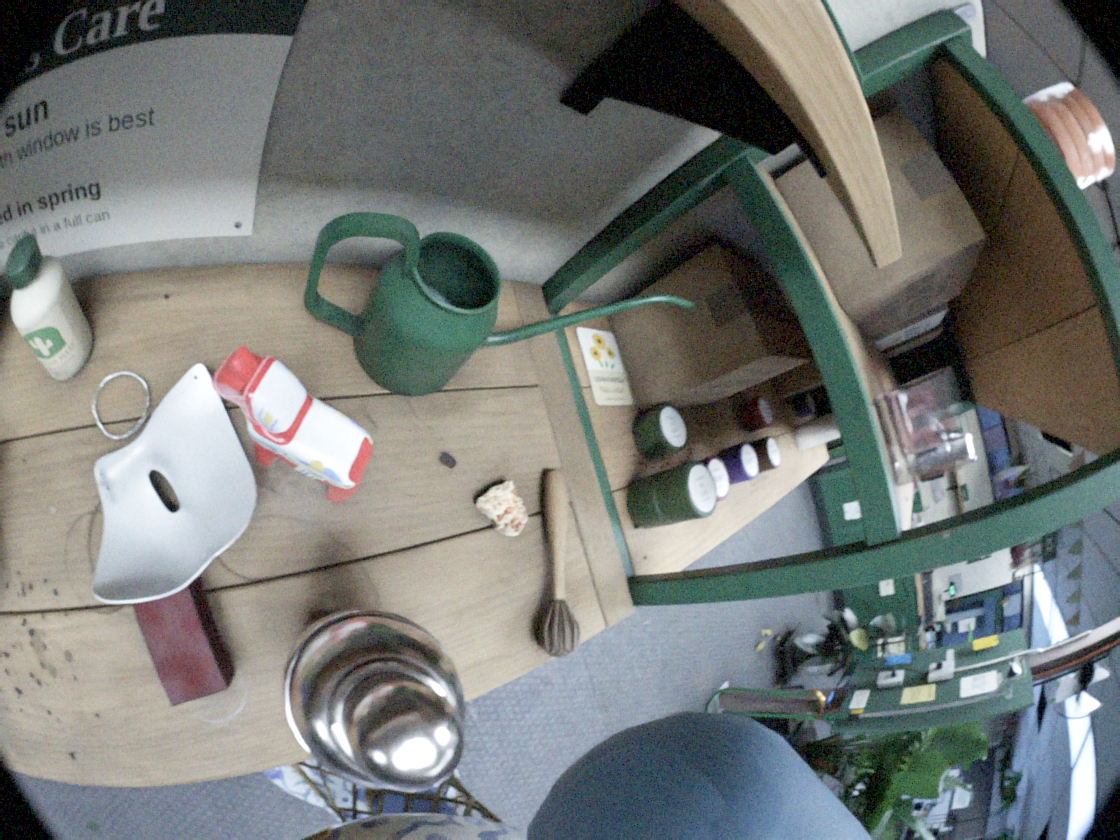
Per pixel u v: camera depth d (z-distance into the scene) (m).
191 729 0.153
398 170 0.275
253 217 0.247
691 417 0.705
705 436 0.718
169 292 0.229
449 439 0.383
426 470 0.359
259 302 0.290
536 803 1.061
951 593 2.481
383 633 0.153
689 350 0.539
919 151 0.233
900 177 0.259
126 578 0.140
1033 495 0.160
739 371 0.511
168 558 0.174
